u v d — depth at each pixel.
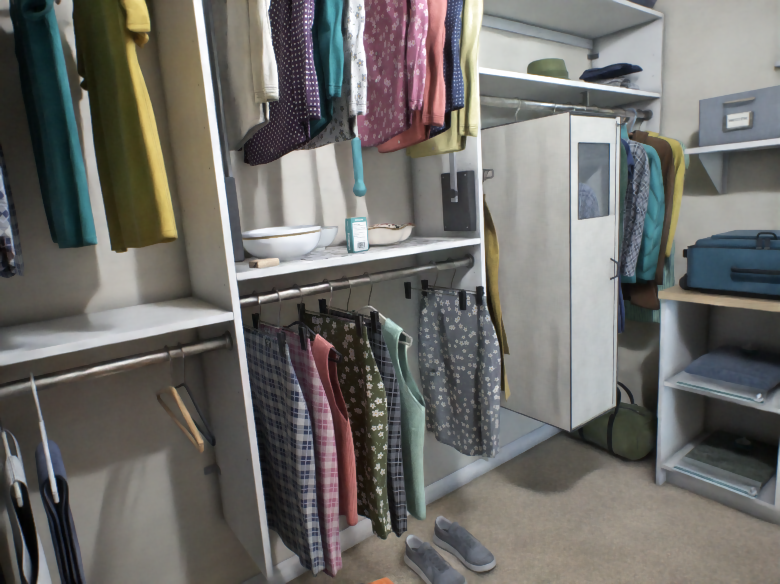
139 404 1.465
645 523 2.003
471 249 1.792
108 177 1.206
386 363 1.398
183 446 1.555
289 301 1.723
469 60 1.465
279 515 1.482
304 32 1.125
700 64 2.263
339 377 1.477
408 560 1.852
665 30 2.355
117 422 1.434
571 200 1.702
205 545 1.631
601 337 1.905
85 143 1.318
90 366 1.107
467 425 1.819
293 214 1.699
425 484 2.216
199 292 1.452
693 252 1.980
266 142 1.353
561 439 2.718
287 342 1.344
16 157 1.235
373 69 1.512
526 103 1.886
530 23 2.297
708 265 1.943
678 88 2.351
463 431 1.840
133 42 0.924
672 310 2.136
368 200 1.878
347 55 1.224
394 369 1.398
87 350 1.370
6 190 1.060
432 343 1.897
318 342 1.340
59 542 1.019
